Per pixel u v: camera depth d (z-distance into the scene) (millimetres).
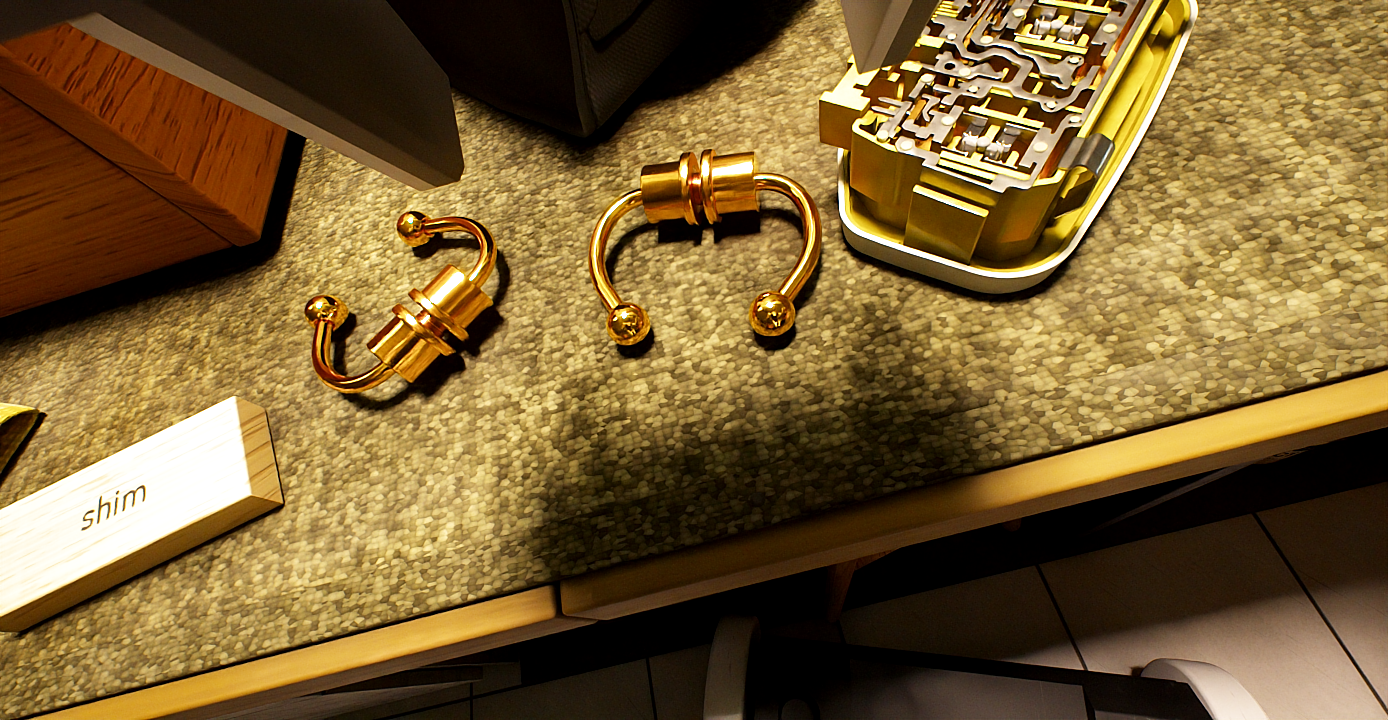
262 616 153
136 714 153
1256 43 163
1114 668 745
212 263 225
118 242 201
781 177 161
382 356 157
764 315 145
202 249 210
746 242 172
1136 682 588
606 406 158
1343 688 689
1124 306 138
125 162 176
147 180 182
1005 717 592
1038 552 816
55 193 181
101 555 158
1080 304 141
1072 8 142
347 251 210
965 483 133
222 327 207
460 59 233
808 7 213
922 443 135
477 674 816
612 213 171
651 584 139
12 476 197
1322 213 138
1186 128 156
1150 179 151
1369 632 706
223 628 154
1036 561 814
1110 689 583
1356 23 158
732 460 143
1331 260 132
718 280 168
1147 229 146
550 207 197
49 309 235
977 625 798
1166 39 164
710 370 155
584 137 201
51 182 177
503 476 155
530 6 177
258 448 170
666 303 168
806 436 141
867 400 142
